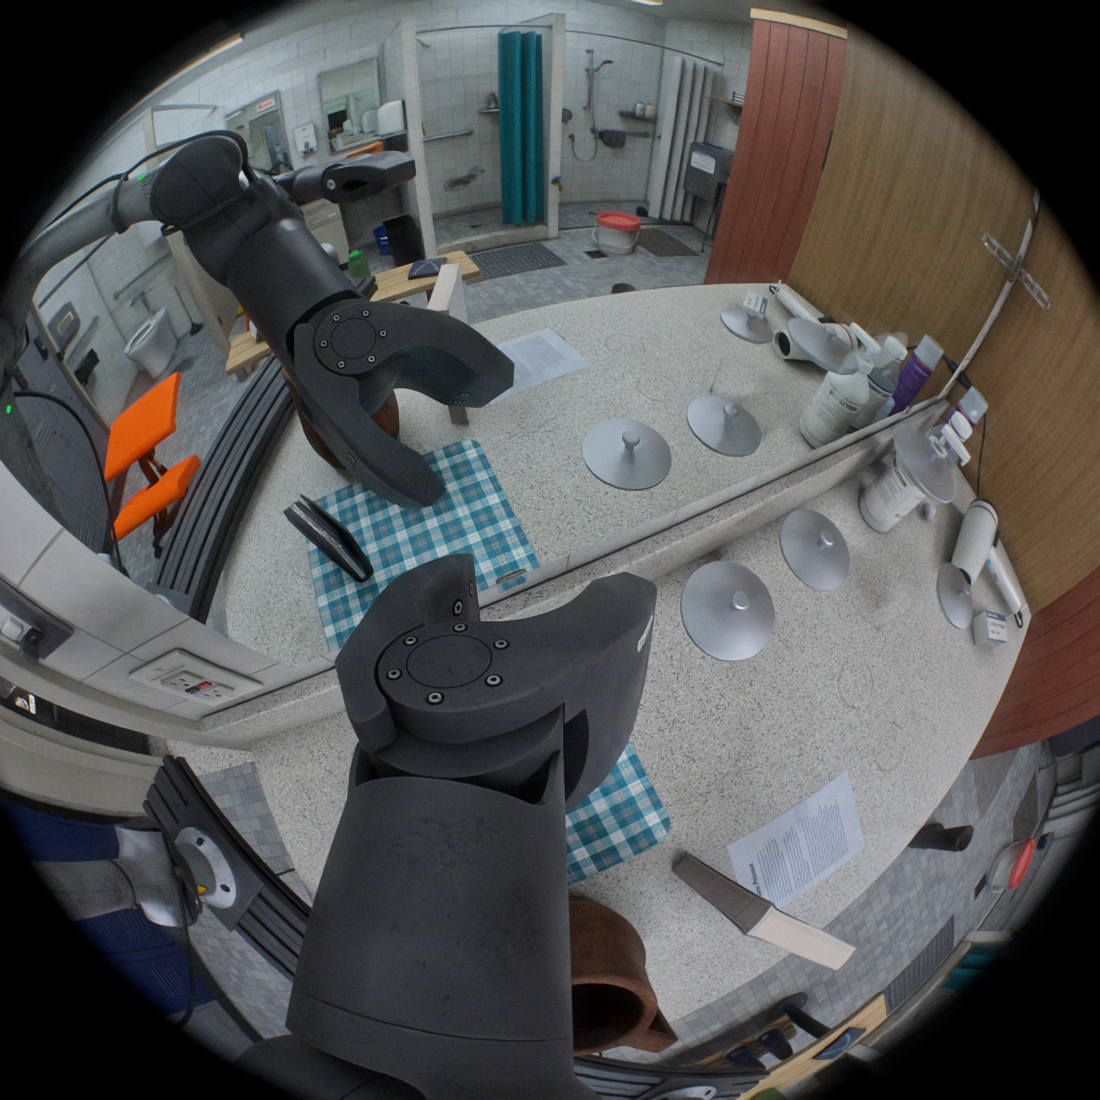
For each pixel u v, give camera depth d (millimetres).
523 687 107
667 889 315
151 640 174
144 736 1011
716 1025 594
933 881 724
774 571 477
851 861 301
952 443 335
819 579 353
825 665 422
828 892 286
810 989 603
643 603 153
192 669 216
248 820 954
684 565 479
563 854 89
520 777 102
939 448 285
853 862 300
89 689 158
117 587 128
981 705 368
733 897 208
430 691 104
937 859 782
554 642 125
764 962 248
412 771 93
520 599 363
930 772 338
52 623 97
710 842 338
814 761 370
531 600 363
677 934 286
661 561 417
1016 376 344
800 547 366
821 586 351
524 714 107
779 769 370
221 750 1055
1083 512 237
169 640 185
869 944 654
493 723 103
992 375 411
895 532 509
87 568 106
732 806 355
